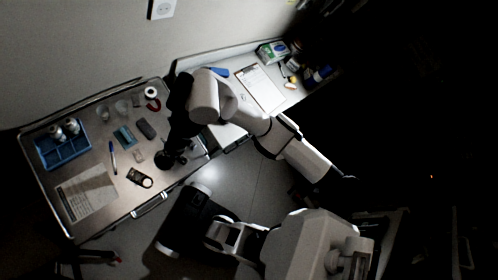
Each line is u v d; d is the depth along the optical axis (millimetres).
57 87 484
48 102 499
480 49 1824
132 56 646
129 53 621
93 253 987
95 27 424
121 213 603
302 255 433
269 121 547
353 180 535
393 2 2151
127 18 481
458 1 1777
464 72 2044
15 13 283
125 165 666
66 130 563
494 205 2804
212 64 1059
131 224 1289
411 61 2553
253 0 780
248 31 1021
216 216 1095
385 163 1383
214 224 1007
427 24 2138
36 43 337
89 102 626
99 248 1100
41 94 453
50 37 347
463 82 2102
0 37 299
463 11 1785
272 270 470
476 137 2099
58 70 439
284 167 2204
